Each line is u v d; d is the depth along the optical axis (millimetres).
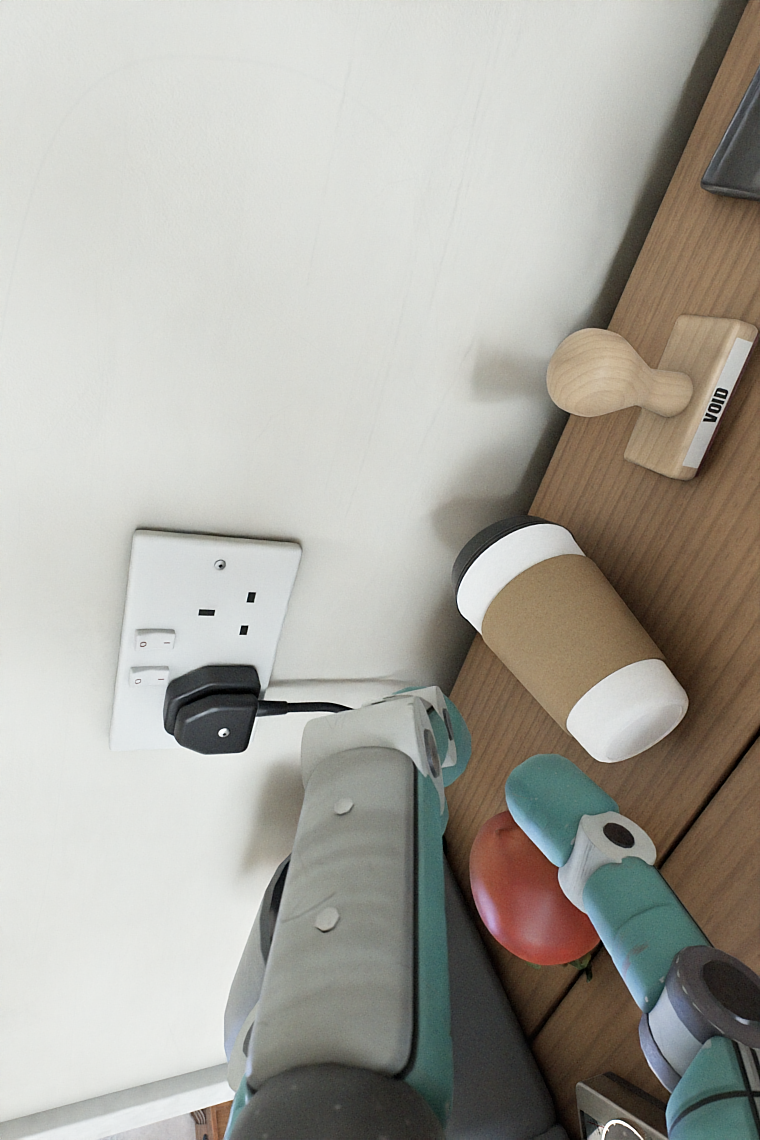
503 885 249
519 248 297
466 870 380
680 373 242
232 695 340
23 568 299
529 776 125
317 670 396
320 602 369
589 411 226
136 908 460
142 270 251
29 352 253
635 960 95
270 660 365
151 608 321
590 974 271
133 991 514
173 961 511
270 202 253
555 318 322
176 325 266
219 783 420
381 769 68
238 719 341
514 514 382
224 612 337
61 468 281
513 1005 333
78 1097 573
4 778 360
